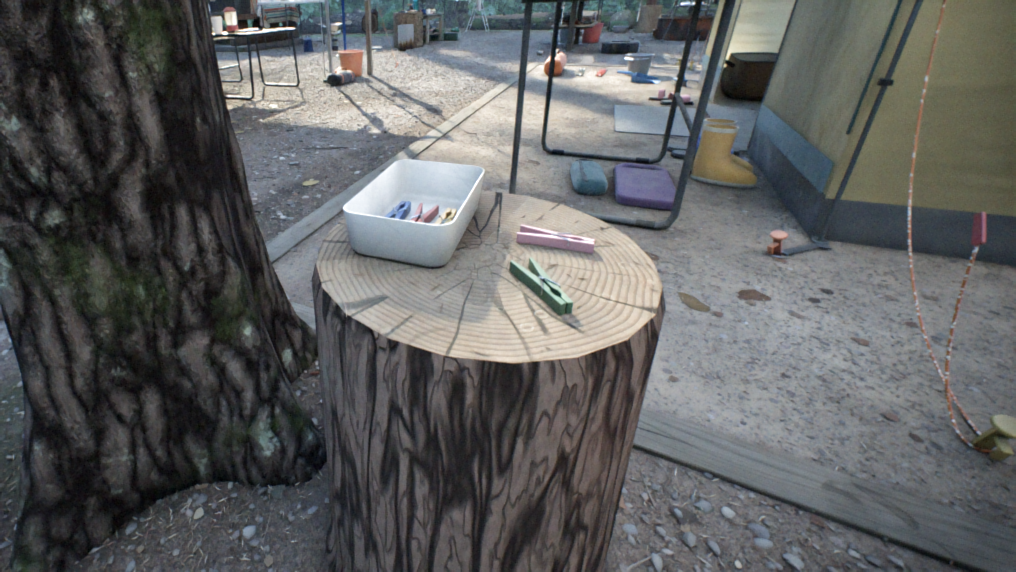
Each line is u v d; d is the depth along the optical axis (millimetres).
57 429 612
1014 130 1130
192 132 590
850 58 1322
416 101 3411
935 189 1213
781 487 684
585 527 407
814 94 1509
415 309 382
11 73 477
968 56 1119
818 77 1502
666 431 771
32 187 526
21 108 490
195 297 635
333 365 422
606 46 5663
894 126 1201
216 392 682
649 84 3685
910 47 1147
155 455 682
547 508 377
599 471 382
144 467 678
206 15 639
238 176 751
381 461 402
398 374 352
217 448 712
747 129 2385
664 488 691
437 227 411
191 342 655
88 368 609
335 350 407
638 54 4128
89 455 634
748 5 3353
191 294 632
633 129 2466
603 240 476
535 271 413
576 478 372
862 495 675
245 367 689
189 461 709
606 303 379
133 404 648
